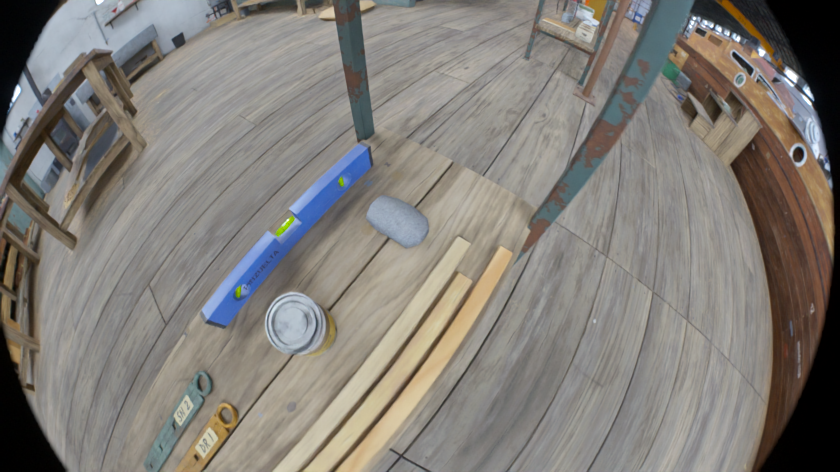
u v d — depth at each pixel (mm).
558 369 530
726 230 736
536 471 397
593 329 574
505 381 525
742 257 645
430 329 328
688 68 1718
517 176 823
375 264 385
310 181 805
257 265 338
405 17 1709
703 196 844
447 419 485
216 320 299
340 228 414
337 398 280
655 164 918
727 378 372
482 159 855
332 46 1384
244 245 691
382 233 391
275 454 238
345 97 1044
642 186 835
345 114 978
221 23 2674
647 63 129
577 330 576
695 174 929
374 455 252
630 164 897
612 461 368
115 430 278
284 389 290
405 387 301
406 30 1512
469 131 926
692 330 522
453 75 1148
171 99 1292
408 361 308
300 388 293
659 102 1344
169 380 264
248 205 762
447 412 494
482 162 848
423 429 480
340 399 280
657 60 119
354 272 378
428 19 1680
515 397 504
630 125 1064
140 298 573
